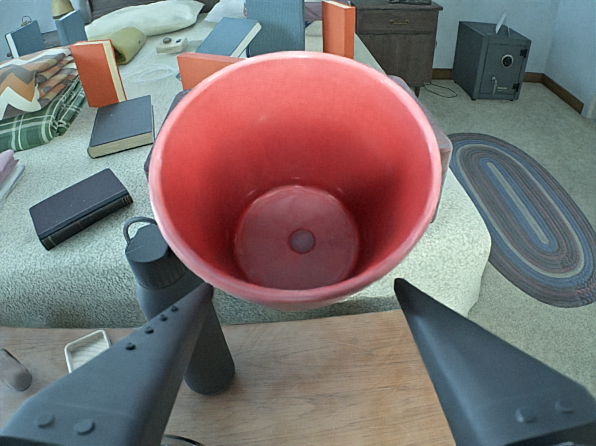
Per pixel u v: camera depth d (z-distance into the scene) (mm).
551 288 1197
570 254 1306
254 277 208
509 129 2060
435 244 608
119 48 1339
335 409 451
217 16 1625
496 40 2051
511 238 1393
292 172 223
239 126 178
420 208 133
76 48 954
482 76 2216
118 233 649
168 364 96
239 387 478
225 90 158
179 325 115
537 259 1302
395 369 487
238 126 178
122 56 1421
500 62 2150
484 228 633
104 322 666
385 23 1967
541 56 2504
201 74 933
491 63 2155
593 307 1122
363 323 545
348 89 165
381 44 2048
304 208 225
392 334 528
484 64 2163
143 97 1017
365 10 1916
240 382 483
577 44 2139
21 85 803
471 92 2313
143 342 104
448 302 692
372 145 178
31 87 811
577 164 1782
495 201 1563
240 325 552
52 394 77
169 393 92
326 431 429
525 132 2032
